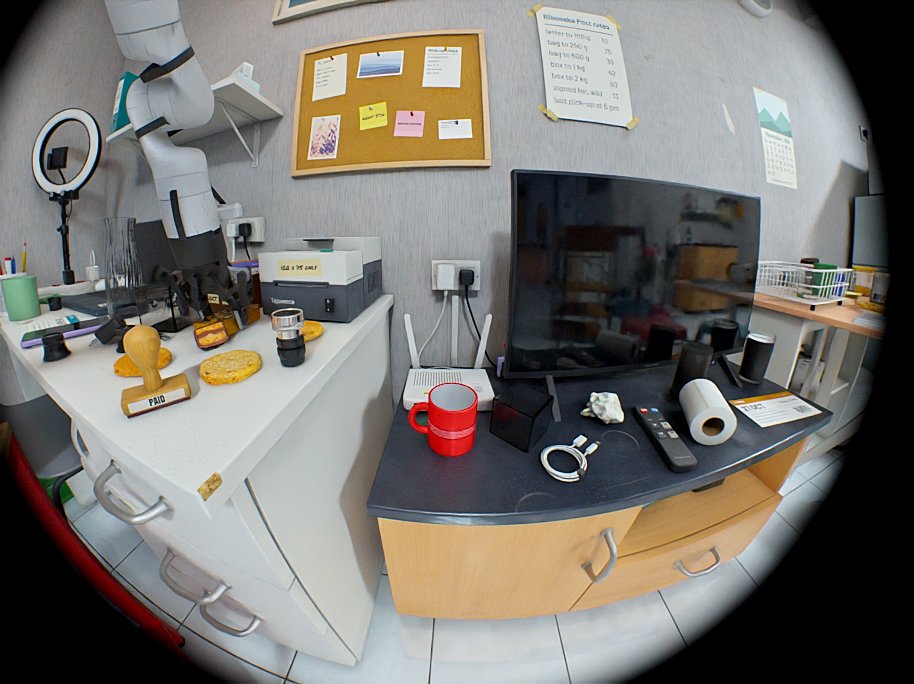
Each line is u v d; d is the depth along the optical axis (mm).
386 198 645
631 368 449
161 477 92
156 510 128
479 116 589
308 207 669
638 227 420
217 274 299
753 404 285
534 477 286
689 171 543
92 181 707
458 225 634
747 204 376
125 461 99
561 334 458
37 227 476
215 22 638
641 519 315
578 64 545
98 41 541
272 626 177
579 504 229
